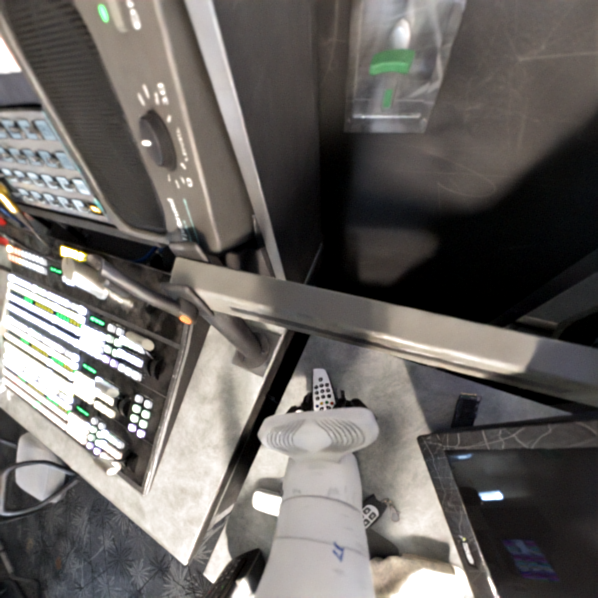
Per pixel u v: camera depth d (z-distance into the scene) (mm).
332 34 153
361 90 170
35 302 451
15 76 179
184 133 115
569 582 129
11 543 2028
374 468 271
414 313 139
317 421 107
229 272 157
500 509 152
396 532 264
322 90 180
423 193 215
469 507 174
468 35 132
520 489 136
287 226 203
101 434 406
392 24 139
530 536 140
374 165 212
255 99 121
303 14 124
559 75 131
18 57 126
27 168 263
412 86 158
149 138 117
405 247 275
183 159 126
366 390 272
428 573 233
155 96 108
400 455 261
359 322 145
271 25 112
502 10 121
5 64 171
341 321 146
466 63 141
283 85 133
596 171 158
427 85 154
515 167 173
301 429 109
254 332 311
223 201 148
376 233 275
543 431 116
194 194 139
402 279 324
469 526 179
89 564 1638
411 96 162
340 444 112
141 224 201
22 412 547
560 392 142
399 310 140
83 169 169
